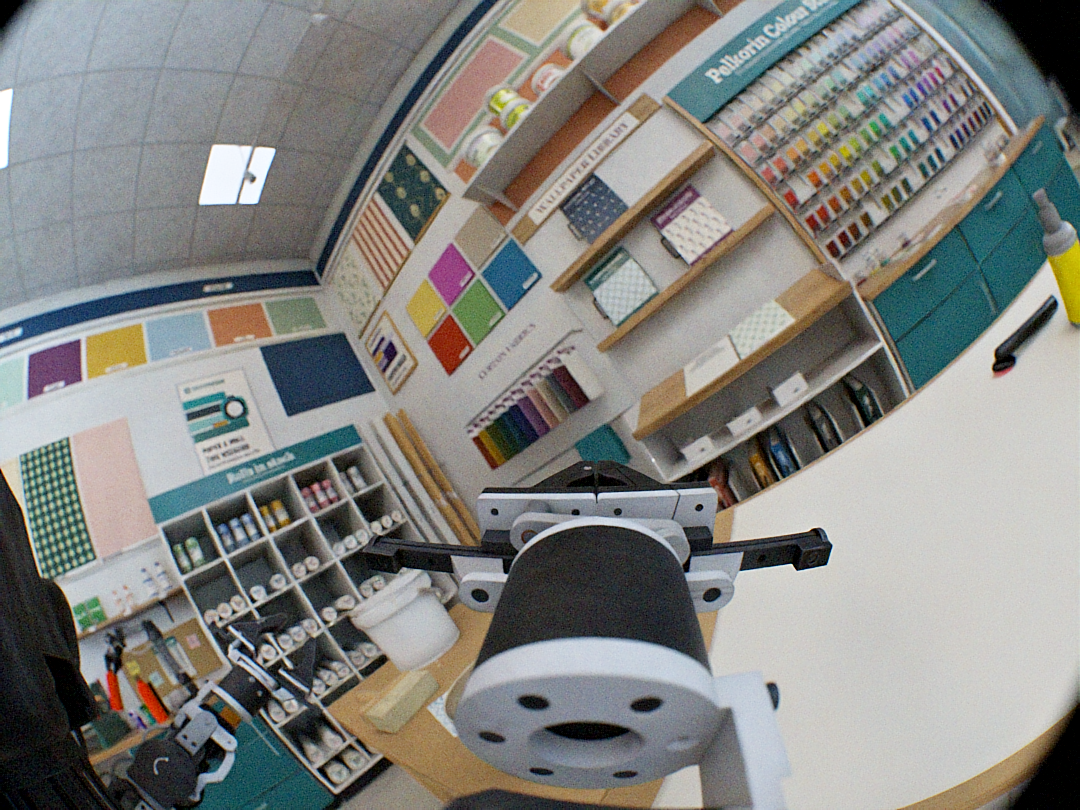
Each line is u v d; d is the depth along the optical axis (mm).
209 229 2344
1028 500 75
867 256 1139
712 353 1645
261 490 1880
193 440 2034
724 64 1151
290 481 1975
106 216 1373
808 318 1122
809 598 255
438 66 2135
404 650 716
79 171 895
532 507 121
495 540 125
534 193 2083
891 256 1034
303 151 2380
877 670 128
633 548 84
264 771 913
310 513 1946
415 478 2905
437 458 3217
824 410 1412
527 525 109
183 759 132
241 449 2282
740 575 381
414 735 427
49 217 878
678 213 1603
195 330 2396
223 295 2736
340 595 2069
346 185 2995
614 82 1570
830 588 242
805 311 1182
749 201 1424
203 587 1624
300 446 2118
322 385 3075
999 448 134
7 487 67
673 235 1644
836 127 972
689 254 1611
